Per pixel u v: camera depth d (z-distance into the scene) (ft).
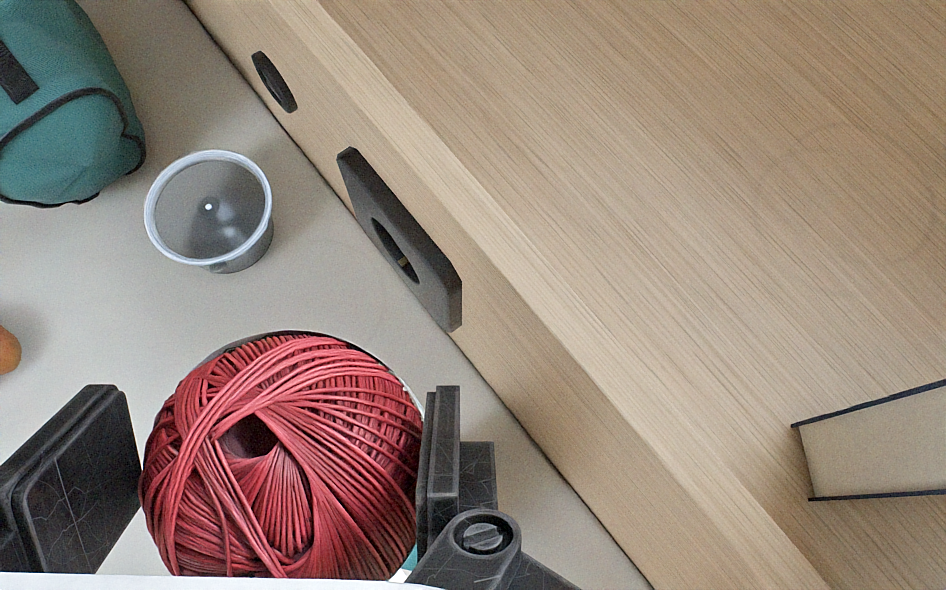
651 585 1.198
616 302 0.841
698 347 0.827
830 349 0.833
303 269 1.357
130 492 0.468
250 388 0.429
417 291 1.122
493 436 1.263
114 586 0.234
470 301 0.967
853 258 0.877
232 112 1.473
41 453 0.376
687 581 0.927
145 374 1.272
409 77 0.940
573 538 1.208
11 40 1.090
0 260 1.335
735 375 0.817
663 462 0.682
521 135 0.916
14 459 0.368
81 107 1.126
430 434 0.412
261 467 0.408
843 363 0.828
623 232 0.874
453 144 0.907
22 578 0.235
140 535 1.175
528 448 1.258
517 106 0.932
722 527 0.662
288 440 0.415
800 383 0.817
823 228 0.890
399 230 0.930
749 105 0.950
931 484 0.567
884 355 0.833
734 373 0.817
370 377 0.477
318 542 0.405
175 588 0.235
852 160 0.928
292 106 1.149
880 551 0.754
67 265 1.338
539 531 1.209
